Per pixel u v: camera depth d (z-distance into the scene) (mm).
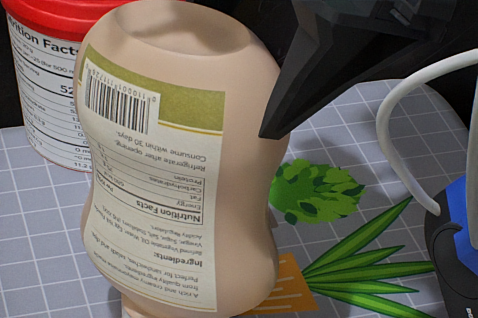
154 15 594
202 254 617
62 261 730
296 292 719
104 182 623
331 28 548
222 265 620
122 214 623
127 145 591
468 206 495
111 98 585
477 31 940
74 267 726
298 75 548
